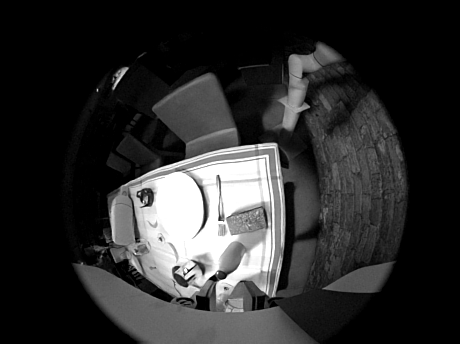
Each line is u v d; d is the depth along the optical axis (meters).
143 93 0.764
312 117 0.694
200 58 0.863
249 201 0.334
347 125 0.302
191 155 0.739
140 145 0.628
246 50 0.558
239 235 0.344
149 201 0.433
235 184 0.345
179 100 0.402
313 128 0.761
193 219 0.381
